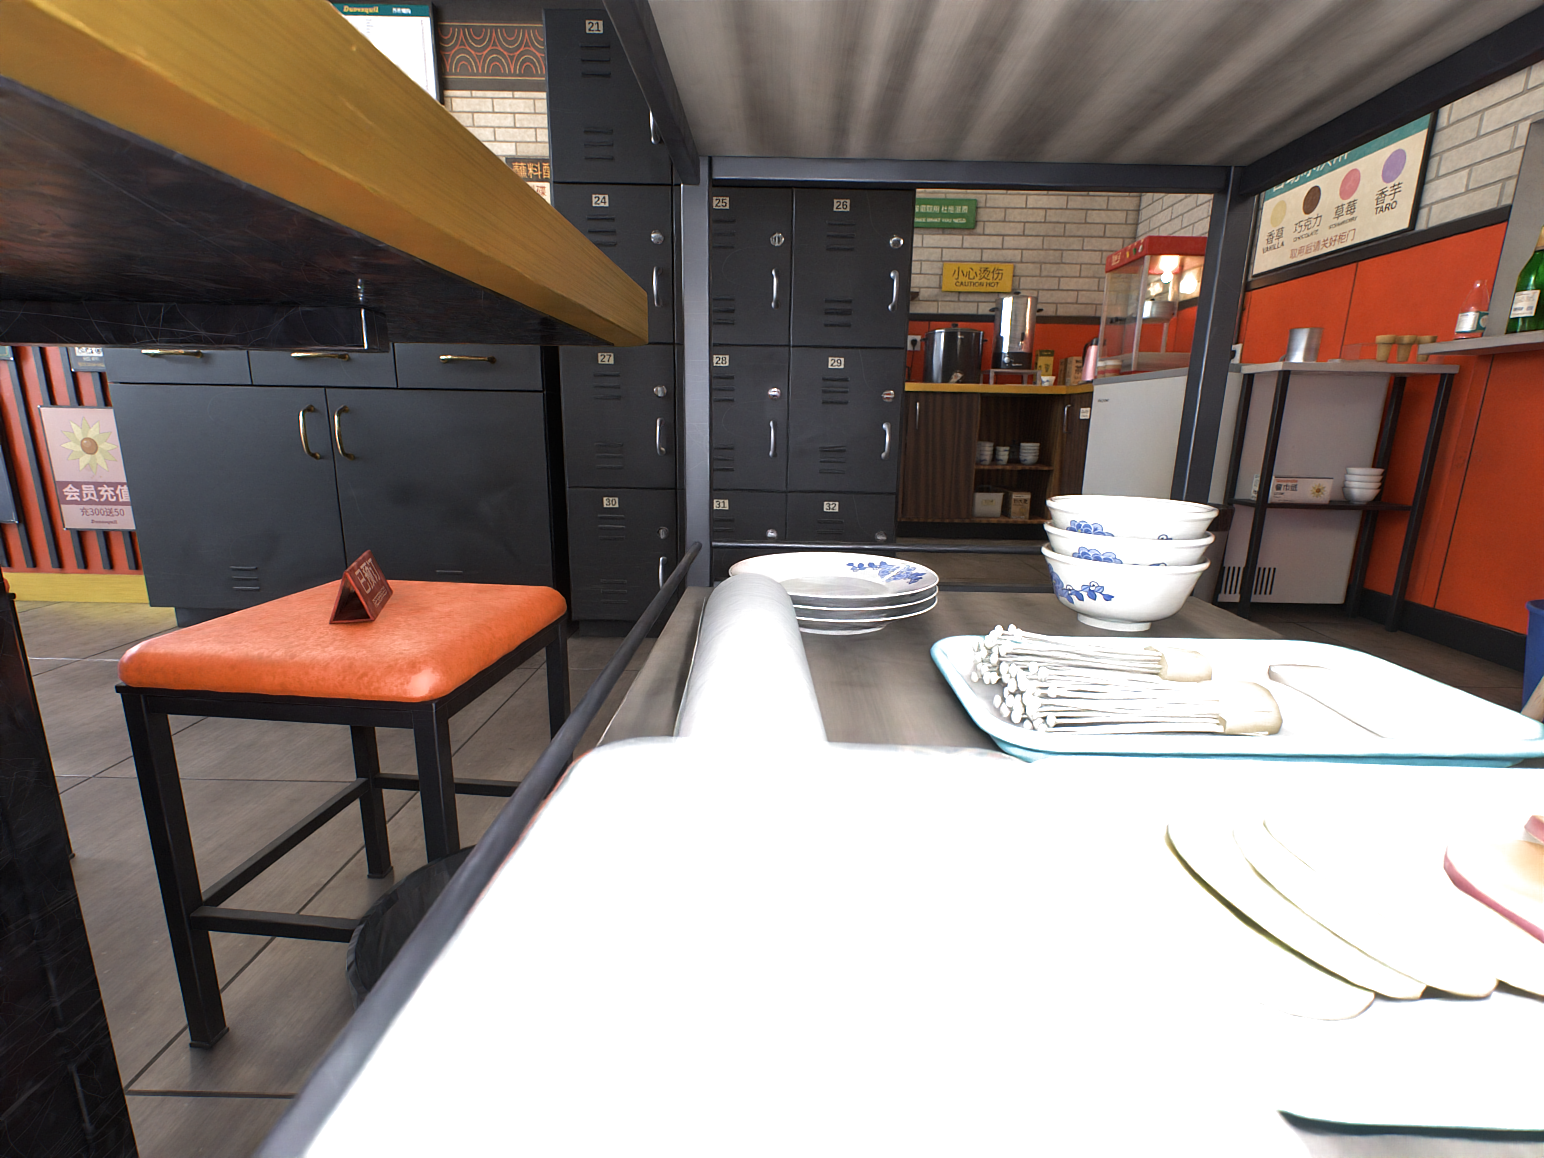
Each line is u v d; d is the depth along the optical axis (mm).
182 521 1998
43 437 2264
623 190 1809
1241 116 448
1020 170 540
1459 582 2167
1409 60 376
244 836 1106
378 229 232
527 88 4060
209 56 137
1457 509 2181
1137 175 540
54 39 115
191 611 2130
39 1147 481
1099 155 518
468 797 1230
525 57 4024
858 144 506
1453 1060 159
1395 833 248
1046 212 4196
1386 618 2359
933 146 507
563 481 2106
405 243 250
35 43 116
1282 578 2520
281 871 1024
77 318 391
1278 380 2180
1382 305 2467
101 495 2281
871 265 1847
